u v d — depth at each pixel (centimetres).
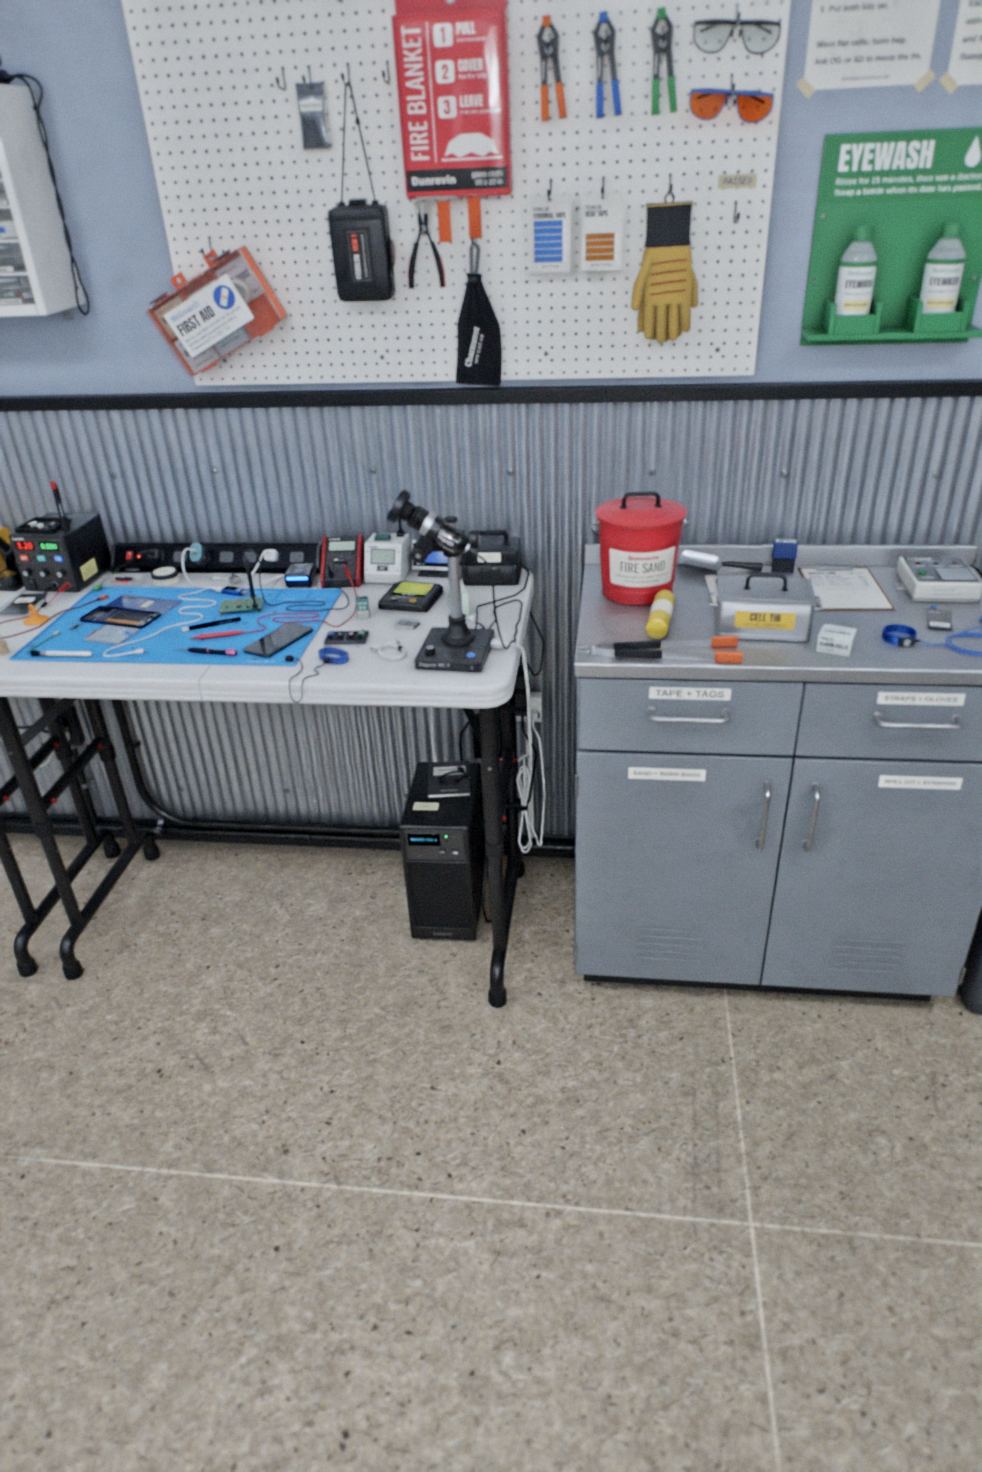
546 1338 164.1
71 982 240.5
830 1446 148.9
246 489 228.5
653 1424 152.5
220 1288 173.8
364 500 226.3
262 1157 196.1
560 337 202.3
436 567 223.5
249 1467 149.8
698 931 211.6
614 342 201.5
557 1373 159.4
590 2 172.2
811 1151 192.1
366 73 182.0
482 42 172.5
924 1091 202.9
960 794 185.5
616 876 206.5
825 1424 151.5
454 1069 212.8
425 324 204.2
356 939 249.3
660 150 182.7
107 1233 183.6
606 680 182.0
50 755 264.6
